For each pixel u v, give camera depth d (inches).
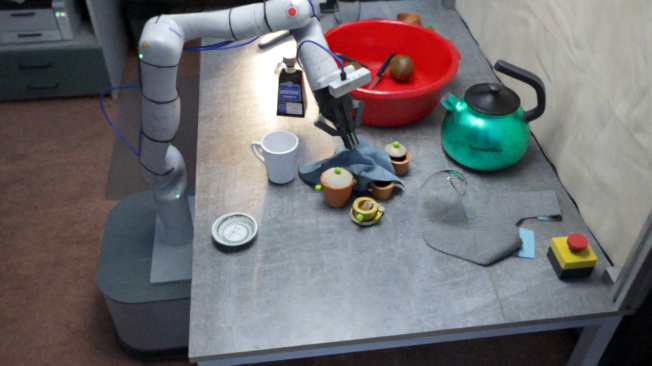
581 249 48.42
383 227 53.89
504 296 48.53
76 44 109.02
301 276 49.77
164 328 72.01
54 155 104.84
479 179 58.69
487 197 56.86
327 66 53.03
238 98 68.14
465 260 51.22
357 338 45.54
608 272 48.69
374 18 73.28
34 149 105.96
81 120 112.20
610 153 49.84
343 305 47.72
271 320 46.62
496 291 48.89
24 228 92.28
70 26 108.11
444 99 59.70
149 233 75.79
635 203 47.38
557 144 59.24
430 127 64.64
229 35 53.46
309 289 48.82
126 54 128.58
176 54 54.01
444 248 51.94
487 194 57.16
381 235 53.19
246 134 63.40
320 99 53.84
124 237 75.26
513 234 51.47
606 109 50.33
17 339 78.14
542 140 61.99
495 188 57.78
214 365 46.03
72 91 114.17
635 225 47.55
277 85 70.14
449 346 78.08
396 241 52.70
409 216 54.93
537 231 53.76
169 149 66.75
